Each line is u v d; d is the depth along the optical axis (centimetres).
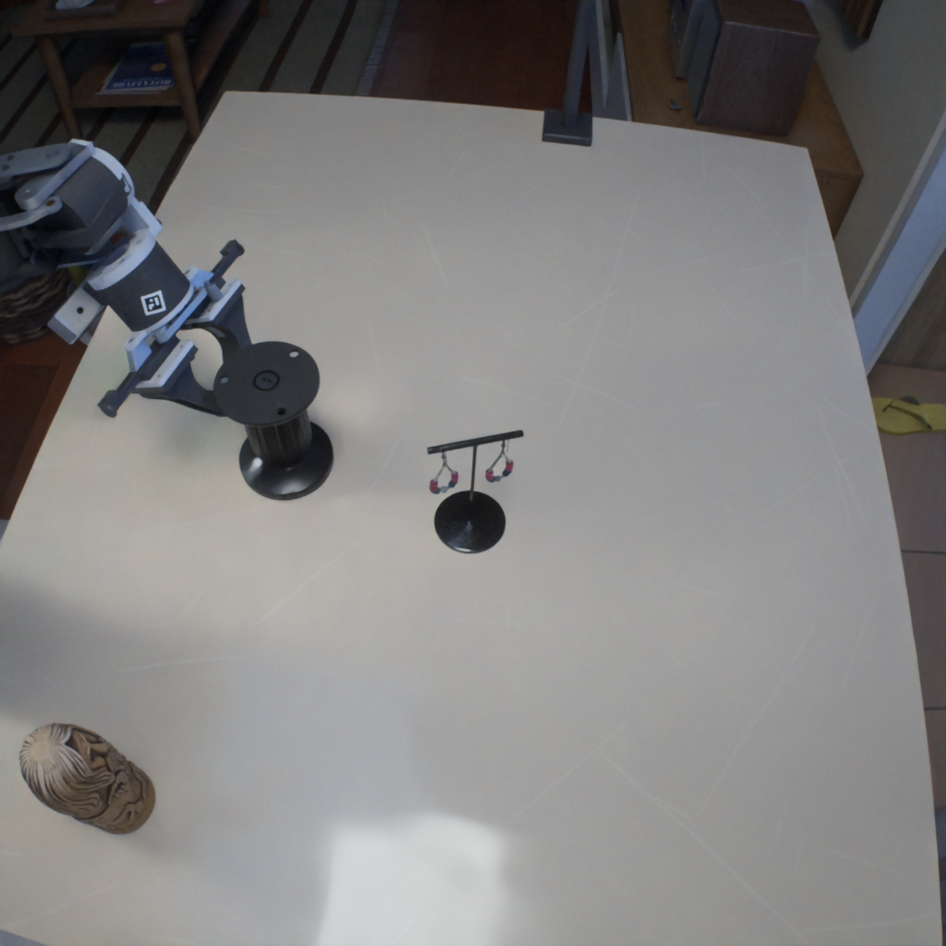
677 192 92.8
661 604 64.2
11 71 244.1
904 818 55.0
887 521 69.3
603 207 90.4
